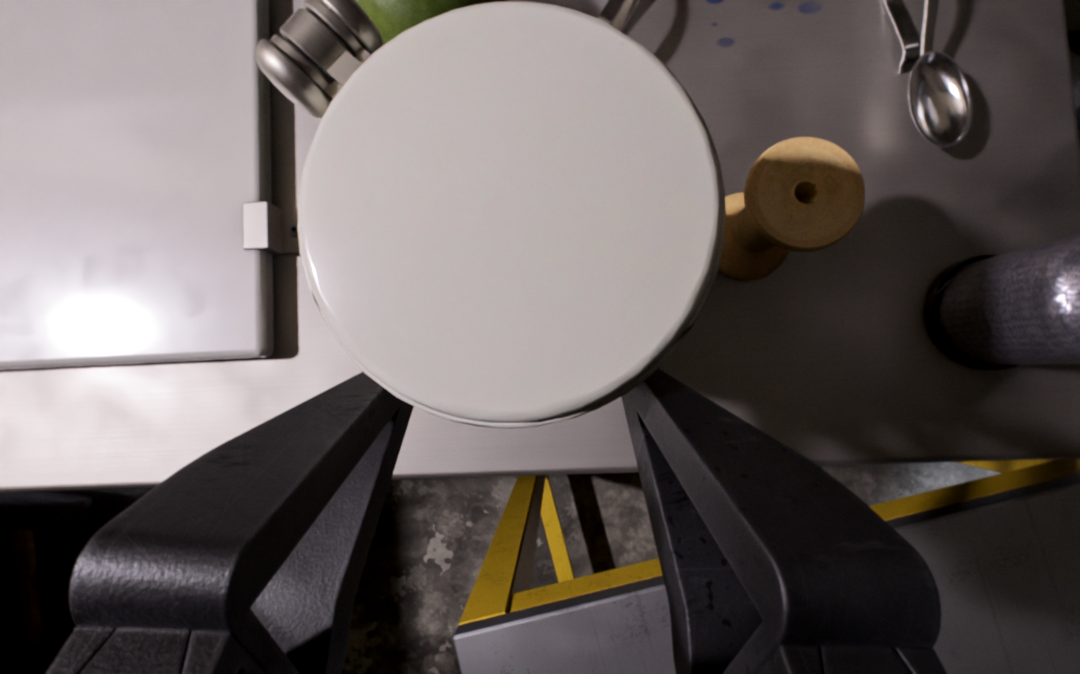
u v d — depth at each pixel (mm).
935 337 222
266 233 232
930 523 306
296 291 244
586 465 231
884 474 1060
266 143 241
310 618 94
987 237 227
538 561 1091
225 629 63
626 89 99
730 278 232
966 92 217
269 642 72
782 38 237
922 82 224
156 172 238
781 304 230
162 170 238
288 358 243
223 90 239
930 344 225
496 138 98
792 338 229
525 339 97
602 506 1090
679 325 98
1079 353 171
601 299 97
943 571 304
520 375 98
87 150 241
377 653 1101
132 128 240
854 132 233
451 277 98
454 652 1091
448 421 236
